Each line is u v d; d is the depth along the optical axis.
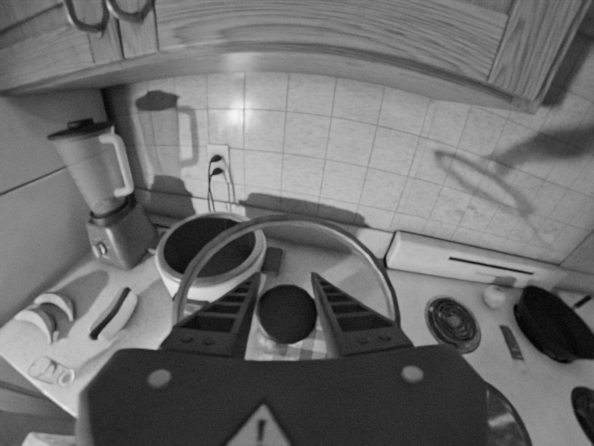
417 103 0.391
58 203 0.418
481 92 0.148
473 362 0.369
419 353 0.052
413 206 0.545
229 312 0.098
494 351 0.386
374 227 0.605
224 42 0.154
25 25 0.148
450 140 0.421
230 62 0.244
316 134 0.486
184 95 0.468
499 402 0.296
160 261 0.354
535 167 0.387
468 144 0.413
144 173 0.644
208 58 0.196
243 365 0.050
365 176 0.524
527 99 0.127
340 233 0.207
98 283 0.447
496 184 0.445
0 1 0.127
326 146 0.499
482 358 0.375
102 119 0.494
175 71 0.305
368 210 0.578
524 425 0.249
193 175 0.615
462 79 0.147
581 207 0.397
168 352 0.051
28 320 0.306
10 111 0.265
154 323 0.400
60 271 0.444
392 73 0.197
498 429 0.267
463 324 0.444
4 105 0.252
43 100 0.320
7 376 0.295
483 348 0.396
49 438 0.195
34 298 0.370
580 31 0.210
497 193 0.457
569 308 0.419
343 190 0.559
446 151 0.439
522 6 0.090
